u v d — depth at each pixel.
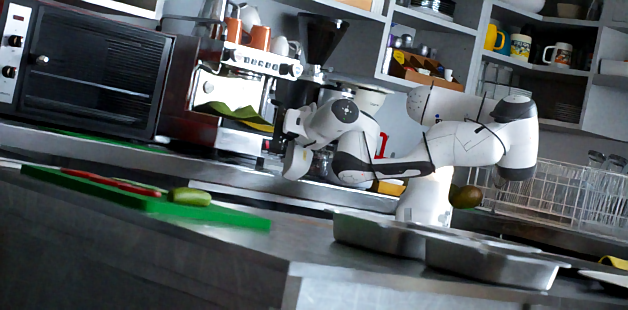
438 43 4.976
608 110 4.945
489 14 4.877
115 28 3.775
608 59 4.904
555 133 5.320
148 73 3.866
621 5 4.817
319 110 3.544
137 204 1.743
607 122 4.951
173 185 4.282
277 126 3.651
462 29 4.799
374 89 4.562
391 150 5.085
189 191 1.828
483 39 4.875
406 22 4.897
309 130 3.578
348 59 4.660
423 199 3.727
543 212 4.574
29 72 3.623
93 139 3.445
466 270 1.740
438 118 3.719
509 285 1.738
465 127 3.464
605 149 5.140
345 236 1.902
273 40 4.165
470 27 4.876
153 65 3.873
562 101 5.308
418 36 5.053
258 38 4.099
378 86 4.997
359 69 4.615
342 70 4.673
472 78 4.866
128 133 3.865
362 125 3.534
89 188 1.819
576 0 5.330
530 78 5.438
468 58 4.861
